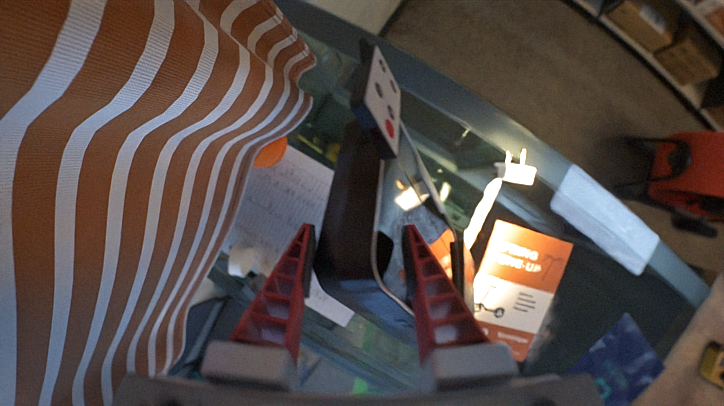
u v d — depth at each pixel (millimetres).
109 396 177
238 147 216
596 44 1216
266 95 169
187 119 127
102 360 161
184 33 91
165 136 135
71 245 99
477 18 1276
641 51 1101
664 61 1055
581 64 1237
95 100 75
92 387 159
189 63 100
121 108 88
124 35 68
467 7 1275
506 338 443
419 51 1321
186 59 97
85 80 66
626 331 421
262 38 171
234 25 143
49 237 88
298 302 104
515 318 439
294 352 93
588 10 1128
